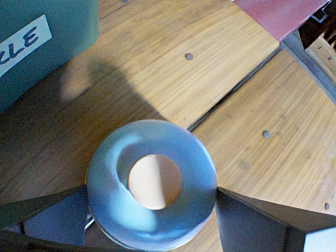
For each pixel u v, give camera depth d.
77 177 0.137
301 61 1.204
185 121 0.162
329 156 0.182
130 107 0.156
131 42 0.169
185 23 0.185
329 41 1.242
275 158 0.170
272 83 0.187
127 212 0.099
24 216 0.055
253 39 0.196
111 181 0.101
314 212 0.073
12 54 0.098
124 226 0.100
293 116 0.183
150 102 0.160
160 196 0.097
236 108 0.173
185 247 0.141
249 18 0.203
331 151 0.184
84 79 0.154
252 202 0.092
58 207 0.079
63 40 0.127
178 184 0.100
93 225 0.133
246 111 0.174
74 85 0.152
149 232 0.100
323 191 0.173
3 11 0.072
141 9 0.180
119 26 0.171
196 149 0.116
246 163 0.164
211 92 0.172
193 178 0.109
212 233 0.147
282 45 1.201
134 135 0.110
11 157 0.129
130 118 0.154
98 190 0.102
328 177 0.177
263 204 0.089
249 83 0.182
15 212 0.056
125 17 0.175
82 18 0.122
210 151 0.160
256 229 0.081
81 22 0.125
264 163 0.167
